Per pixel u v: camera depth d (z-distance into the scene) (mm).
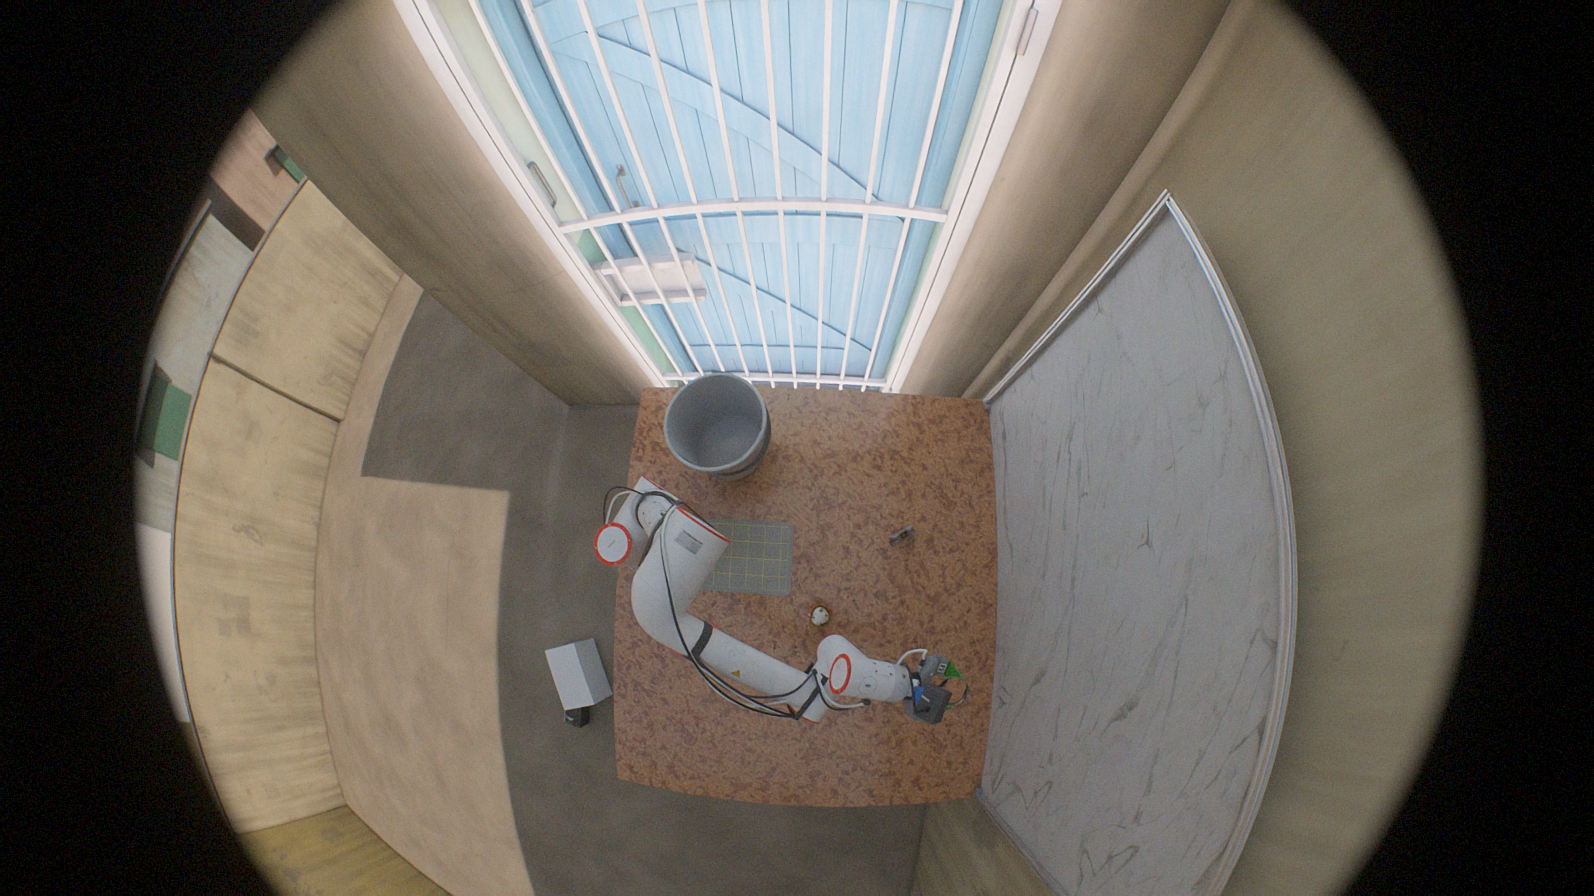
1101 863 384
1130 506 585
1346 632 144
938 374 1627
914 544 1171
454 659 1740
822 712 739
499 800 1519
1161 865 255
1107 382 651
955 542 1171
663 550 633
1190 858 211
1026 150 576
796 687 723
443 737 1595
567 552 1914
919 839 1542
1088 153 527
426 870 1182
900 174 885
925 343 1404
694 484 1217
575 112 489
